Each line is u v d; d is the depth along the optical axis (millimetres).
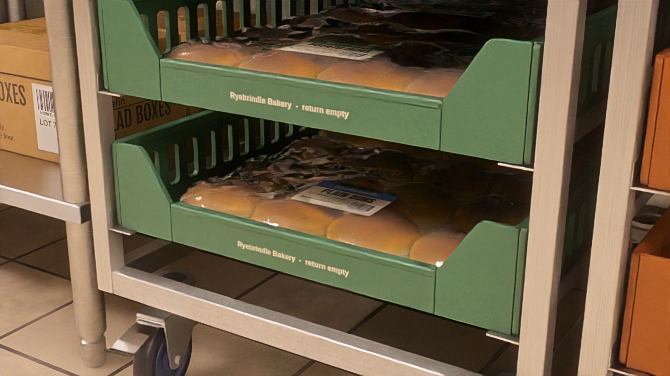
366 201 999
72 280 1188
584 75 872
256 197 1052
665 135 707
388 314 1382
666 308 751
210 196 1040
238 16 1533
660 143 711
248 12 1210
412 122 823
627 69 700
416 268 870
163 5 1070
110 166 1061
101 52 1017
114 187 1073
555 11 717
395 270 885
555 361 902
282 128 1329
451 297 859
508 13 1230
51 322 1352
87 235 1162
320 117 876
